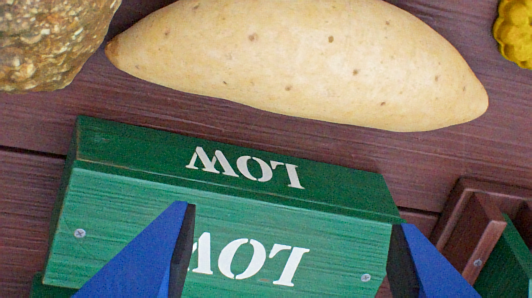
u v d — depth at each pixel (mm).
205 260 450
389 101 400
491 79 475
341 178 480
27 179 465
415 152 496
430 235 533
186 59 388
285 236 449
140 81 443
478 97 443
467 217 503
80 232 427
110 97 445
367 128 481
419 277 175
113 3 366
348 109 397
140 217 428
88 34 362
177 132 463
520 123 496
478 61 468
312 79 382
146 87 445
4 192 468
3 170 460
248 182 446
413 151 495
